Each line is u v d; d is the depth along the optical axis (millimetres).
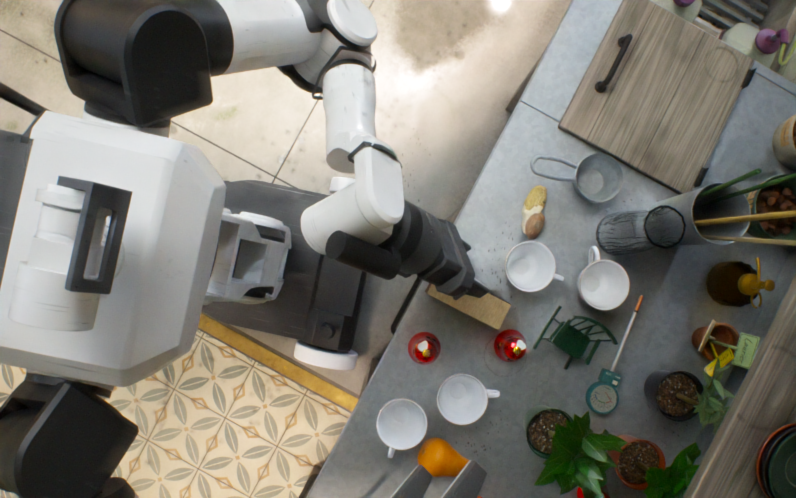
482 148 1948
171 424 1925
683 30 1073
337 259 651
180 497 1919
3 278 532
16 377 1930
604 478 842
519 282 1054
